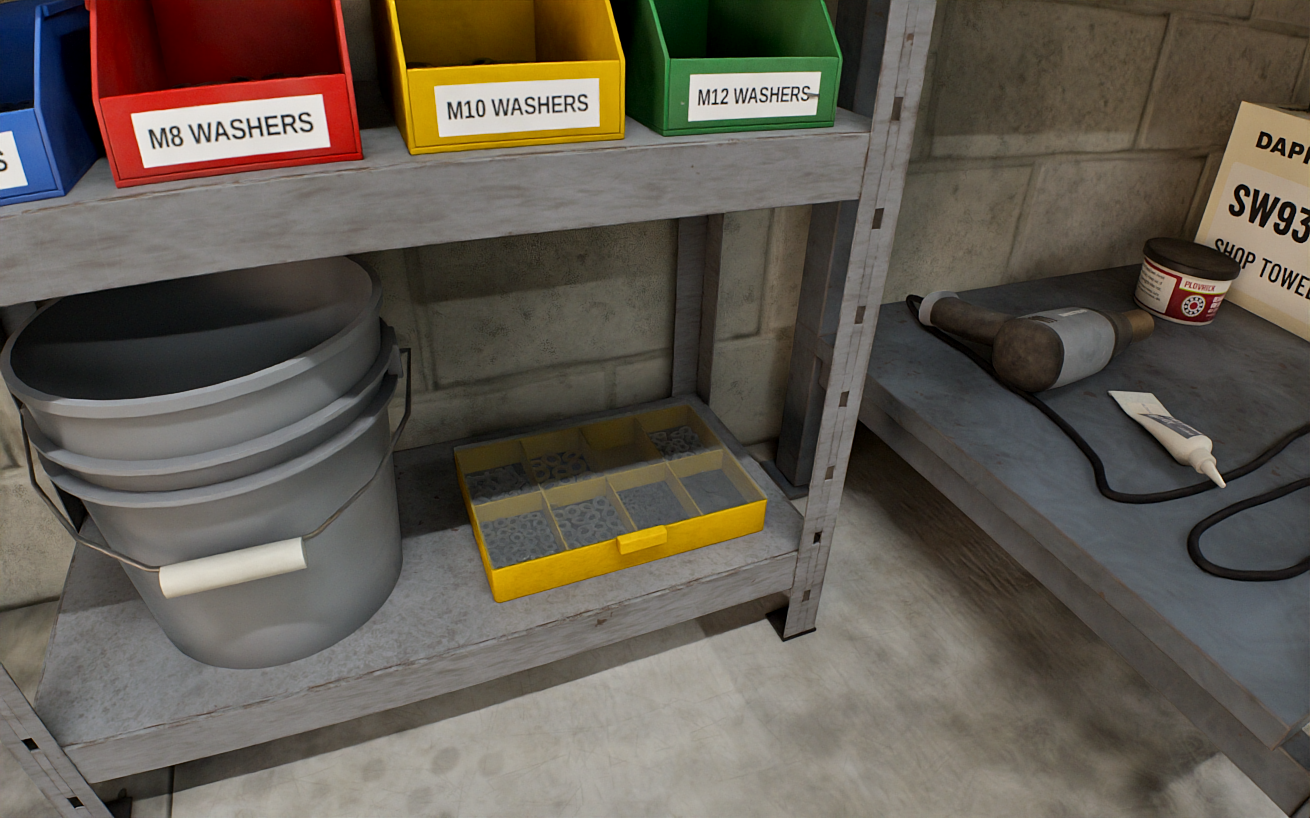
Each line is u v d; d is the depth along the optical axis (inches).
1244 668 18.09
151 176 14.11
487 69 15.68
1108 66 37.32
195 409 16.67
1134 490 24.46
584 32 18.55
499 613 24.55
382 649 23.10
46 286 13.62
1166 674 20.16
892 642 29.99
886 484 38.73
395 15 15.20
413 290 29.33
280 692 21.51
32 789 22.39
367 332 20.37
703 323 34.62
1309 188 33.71
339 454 20.30
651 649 29.34
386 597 24.79
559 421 34.20
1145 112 40.28
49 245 13.29
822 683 28.23
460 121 16.00
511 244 29.84
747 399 39.24
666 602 25.92
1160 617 19.72
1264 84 43.12
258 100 14.21
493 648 23.71
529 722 26.39
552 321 32.32
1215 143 43.94
